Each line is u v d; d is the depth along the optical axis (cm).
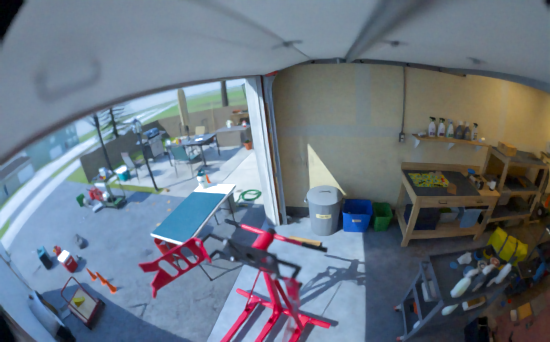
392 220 285.8
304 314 176.3
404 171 246.5
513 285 103.1
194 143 520.1
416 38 57.4
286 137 274.8
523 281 94.6
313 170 289.0
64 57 13.6
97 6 10.5
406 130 230.0
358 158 265.0
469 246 198.6
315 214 263.6
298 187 307.8
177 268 115.6
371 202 291.3
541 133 134.0
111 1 11.8
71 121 41.6
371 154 257.8
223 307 187.4
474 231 197.1
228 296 201.1
